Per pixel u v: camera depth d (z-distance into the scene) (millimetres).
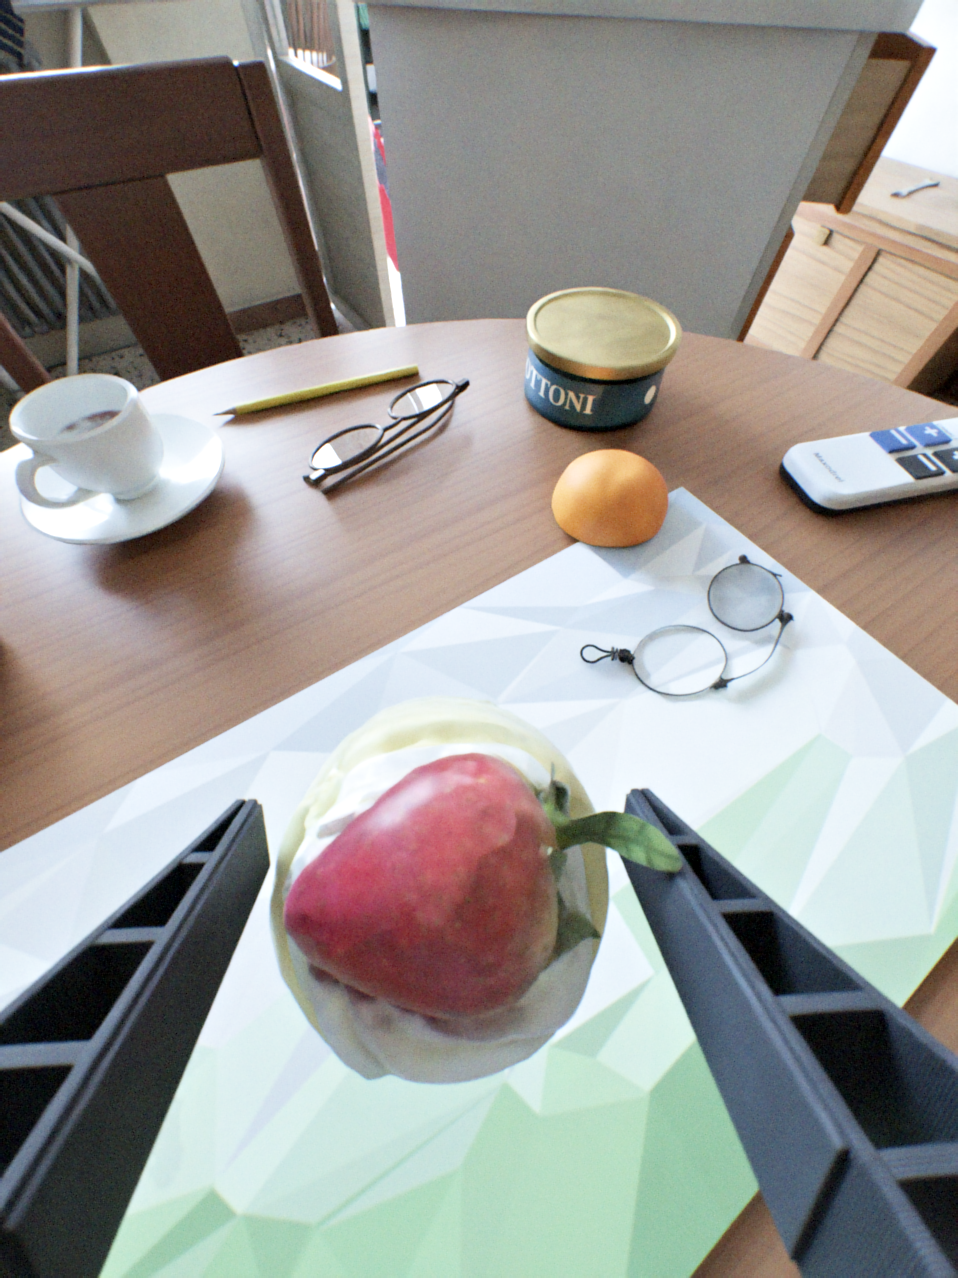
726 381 376
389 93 643
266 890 183
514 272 792
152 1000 57
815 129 592
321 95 1234
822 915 181
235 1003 165
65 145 475
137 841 192
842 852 193
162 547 277
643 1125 150
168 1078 60
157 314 600
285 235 627
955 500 307
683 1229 139
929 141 1424
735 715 224
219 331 647
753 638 246
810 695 230
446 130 663
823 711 225
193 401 353
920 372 1353
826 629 250
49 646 242
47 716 222
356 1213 139
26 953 172
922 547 285
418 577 268
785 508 301
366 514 294
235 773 206
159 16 1205
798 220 1415
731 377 379
